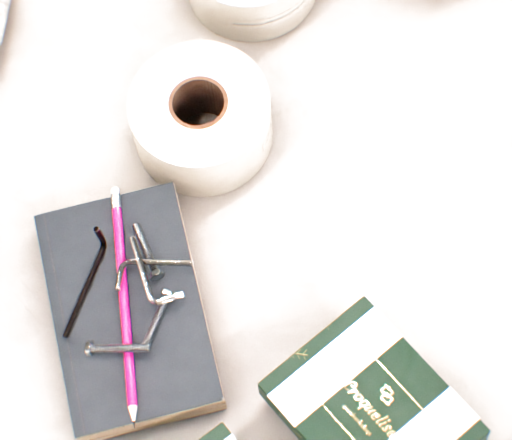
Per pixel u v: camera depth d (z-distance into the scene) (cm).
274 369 93.4
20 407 97.4
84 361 96.0
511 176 102.7
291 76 107.2
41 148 105.9
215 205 103.1
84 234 100.0
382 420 91.5
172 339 96.2
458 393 96.1
